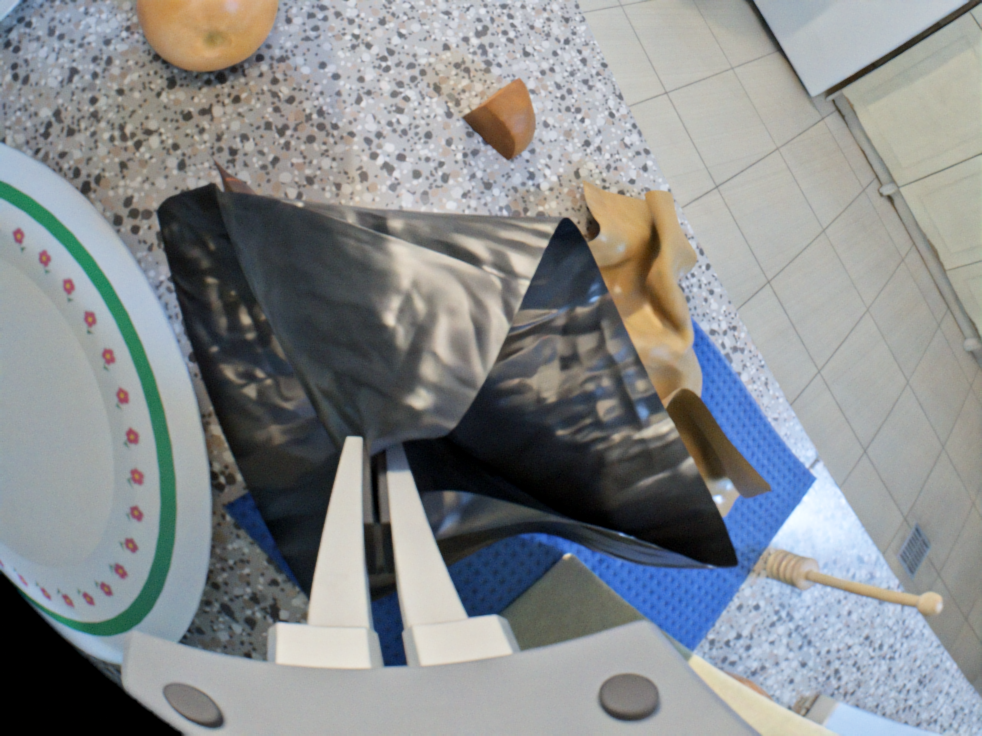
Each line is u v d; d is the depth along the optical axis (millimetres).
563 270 168
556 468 125
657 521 116
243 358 131
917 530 985
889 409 1224
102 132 137
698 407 161
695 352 243
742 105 1650
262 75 200
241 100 187
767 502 203
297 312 97
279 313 97
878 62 2308
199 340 124
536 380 142
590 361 153
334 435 82
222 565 73
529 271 120
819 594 174
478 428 129
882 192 1785
